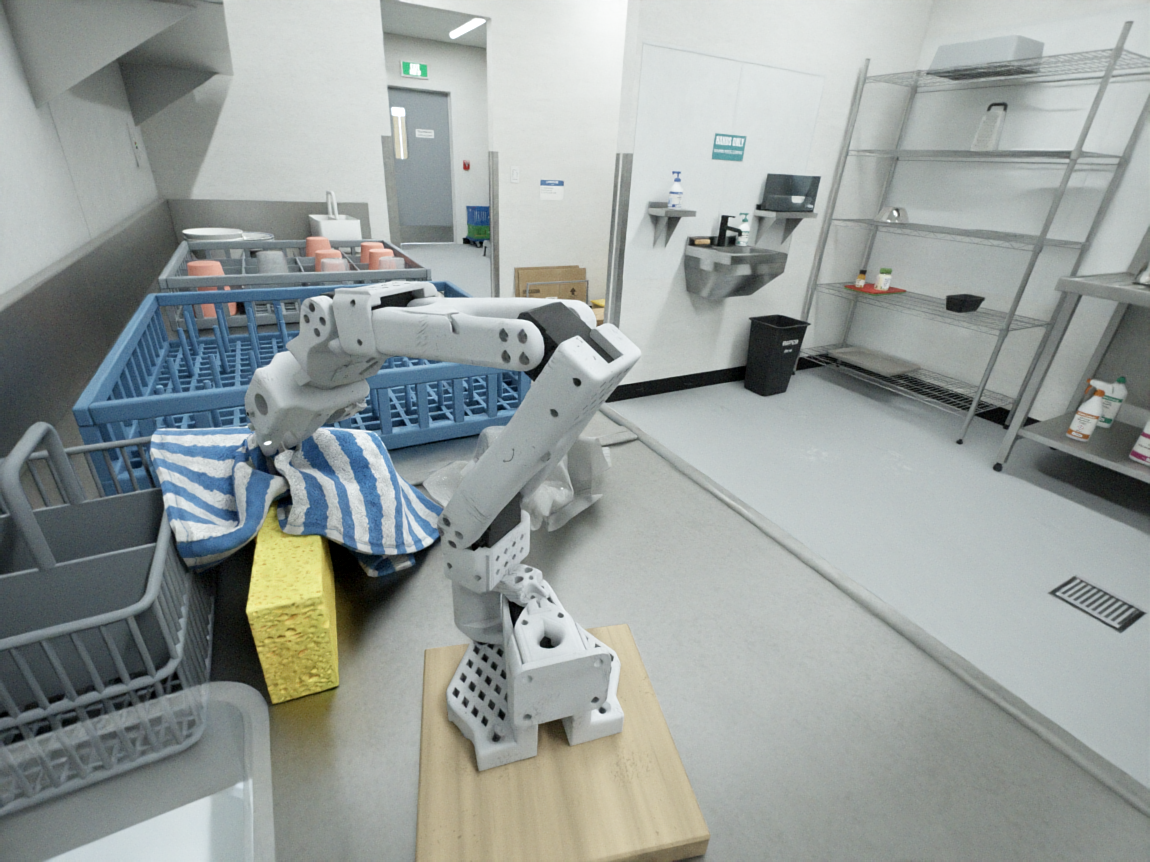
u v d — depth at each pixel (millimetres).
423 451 661
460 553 315
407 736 335
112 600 334
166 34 1168
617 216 2770
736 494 2337
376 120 2074
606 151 4428
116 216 1257
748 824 300
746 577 484
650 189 2744
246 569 461
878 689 384
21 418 589
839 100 3088
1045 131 2778
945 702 377
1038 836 302
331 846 280
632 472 641
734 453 2680
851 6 2872
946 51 2751
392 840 284
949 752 344
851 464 2639
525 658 284
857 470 2587
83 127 1129
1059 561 2027
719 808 306
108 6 876
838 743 346
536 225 4401
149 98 1676
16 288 672
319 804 298
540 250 4505
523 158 4139
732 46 2644
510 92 3908
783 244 3329
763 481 2448
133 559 330
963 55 2688
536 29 3823
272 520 392
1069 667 1576
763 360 3313
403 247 8196
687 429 2903
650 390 3294
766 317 3396
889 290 3362
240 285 1051
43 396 651
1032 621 1737
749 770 327
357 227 1928
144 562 334
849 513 2248
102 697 283
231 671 370
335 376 344
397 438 657
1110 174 2595
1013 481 2568
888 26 3040
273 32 1833
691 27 2509
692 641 415
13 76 815
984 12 2919
